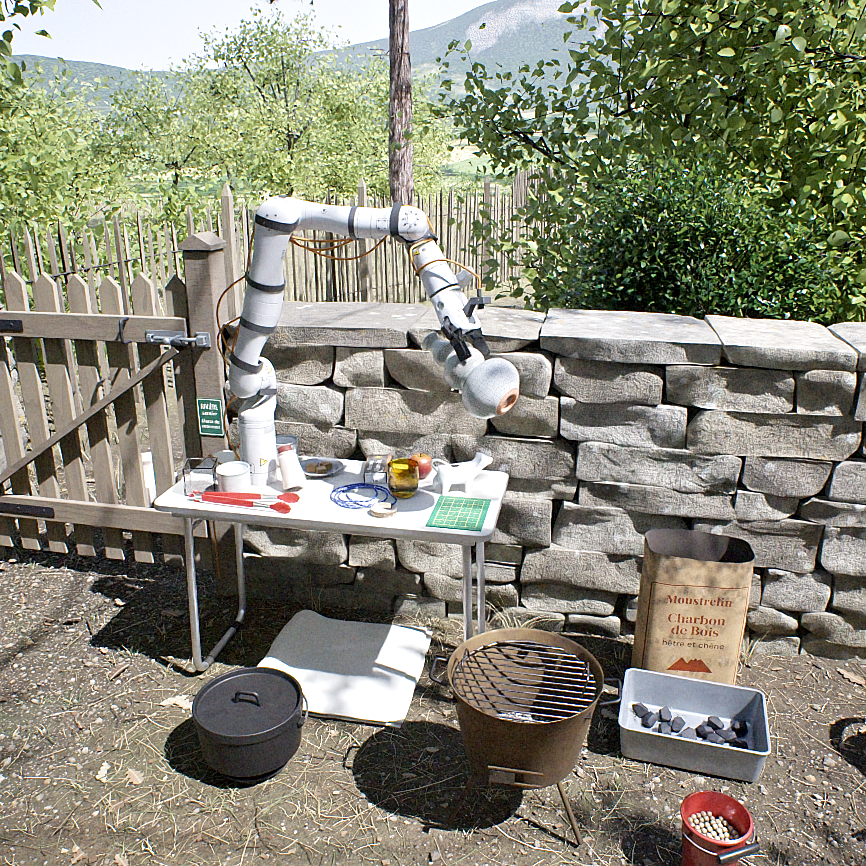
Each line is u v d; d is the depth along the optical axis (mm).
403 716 2033
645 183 3054
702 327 2254
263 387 2026
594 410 2197
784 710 2084
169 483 2562
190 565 2079
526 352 2191
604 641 2382
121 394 2465
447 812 1762
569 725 1528
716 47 3663
